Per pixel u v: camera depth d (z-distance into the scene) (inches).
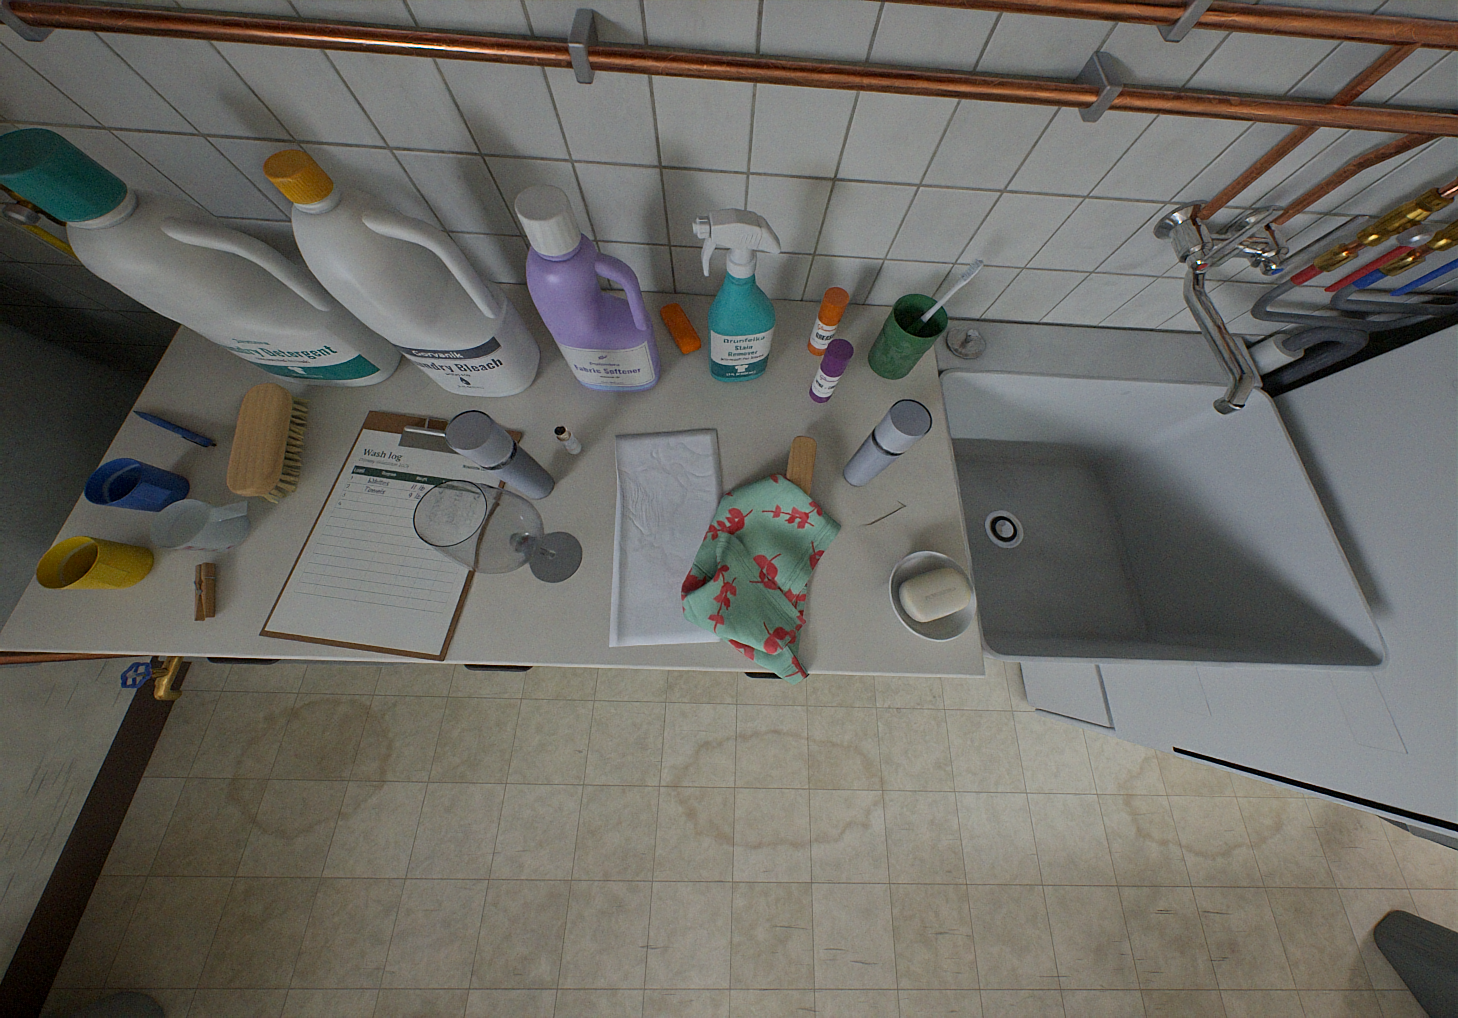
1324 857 48.50
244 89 17.33
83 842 41.63
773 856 46.05
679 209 21.80
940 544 22.35
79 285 28.37
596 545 21.46
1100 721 42.26
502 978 41.69
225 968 40.98
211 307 17.87
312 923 42.39
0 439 21.90
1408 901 47.45
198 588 19.47
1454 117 15.49
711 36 15.32
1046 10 13.68
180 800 45.22
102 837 42.93
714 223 15.74
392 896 43.39
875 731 50.65
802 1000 42.21
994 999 42.93
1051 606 34.44
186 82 17.16
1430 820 22.79
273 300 19.16
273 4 14.86
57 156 13.79
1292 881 47.57
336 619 19.54
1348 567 23.86
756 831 46.74
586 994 41.60
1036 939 44.73
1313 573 25.11
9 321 32.29
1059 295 26.58
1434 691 22.84
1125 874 47.04
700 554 20.97
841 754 49.66
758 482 21.98
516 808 46.40
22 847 38.01
